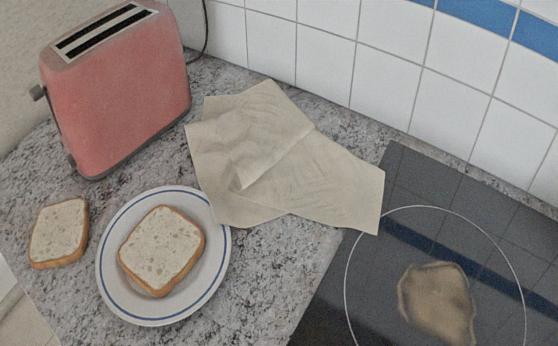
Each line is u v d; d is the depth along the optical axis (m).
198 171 0.594
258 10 0.701
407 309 0.431
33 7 0.607
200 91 0.753
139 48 0.540
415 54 0.566
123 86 0.541
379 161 0.614
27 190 0.570
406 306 0.434
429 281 0.455
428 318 0.421
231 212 0.533
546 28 0.411
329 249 0.501
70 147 0.542
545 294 0.426
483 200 0.545
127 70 0.536
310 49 0.684
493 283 0.446
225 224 0.509
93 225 0.524
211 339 0.416
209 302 0.448
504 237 0.496
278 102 0.690
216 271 0.461
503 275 0.453
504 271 0.457
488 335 0.399
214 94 0.744
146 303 0.430
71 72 0.465
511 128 0.525
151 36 0.550
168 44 0.586
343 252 0.489
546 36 0.417
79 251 0.478
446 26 0.508
